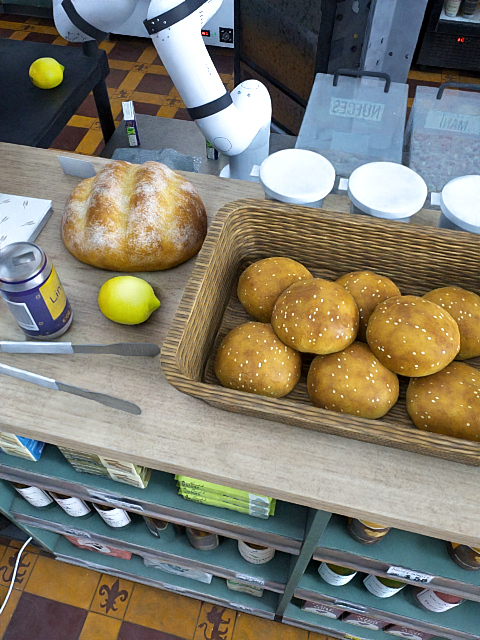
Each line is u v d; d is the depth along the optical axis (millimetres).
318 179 727
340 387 571
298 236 698
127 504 831
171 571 1374
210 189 833
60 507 1161
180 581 1393
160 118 1379
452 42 2926
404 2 1924
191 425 595
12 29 3440
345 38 2103
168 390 621
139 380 629
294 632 1425
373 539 756
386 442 551
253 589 1315
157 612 1454
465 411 552
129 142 1296
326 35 1995
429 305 589
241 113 899
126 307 636
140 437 586
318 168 741
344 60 2183
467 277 677
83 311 691
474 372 581
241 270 719
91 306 696
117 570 1410
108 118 1382
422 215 797
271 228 700
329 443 582
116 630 1429
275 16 2192
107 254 689
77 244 704
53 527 1176
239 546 1039
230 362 594
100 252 688
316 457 572
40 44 1289
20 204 795
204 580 1364
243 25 2405
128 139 1289
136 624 1438
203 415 602
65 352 645
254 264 686
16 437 784
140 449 578
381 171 737
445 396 561
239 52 2526
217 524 818
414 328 568
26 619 1445
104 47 3298
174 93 2987
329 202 815
